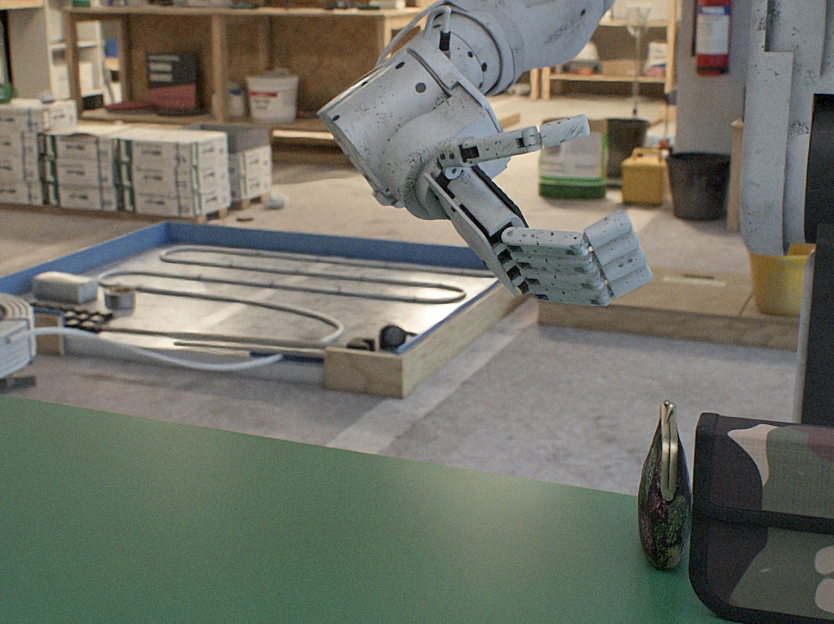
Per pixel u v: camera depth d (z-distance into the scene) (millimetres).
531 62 1162
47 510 822
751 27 1019
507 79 1133
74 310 4070
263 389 3548
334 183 6708
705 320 3946
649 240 5364
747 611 678
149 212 5707
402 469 886
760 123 1025
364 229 5592
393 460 902
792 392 3511
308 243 4907
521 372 3685
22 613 694
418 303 4218
